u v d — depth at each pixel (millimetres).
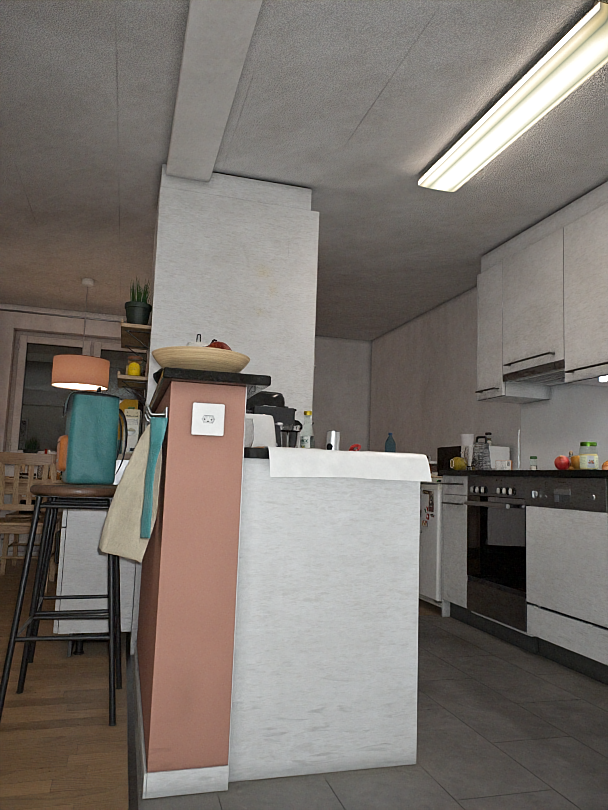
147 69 2366
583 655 2676
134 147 2935
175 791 1592
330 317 5879
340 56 2253
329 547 1808
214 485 1700
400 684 1828
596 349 3039
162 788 1584
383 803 1596
